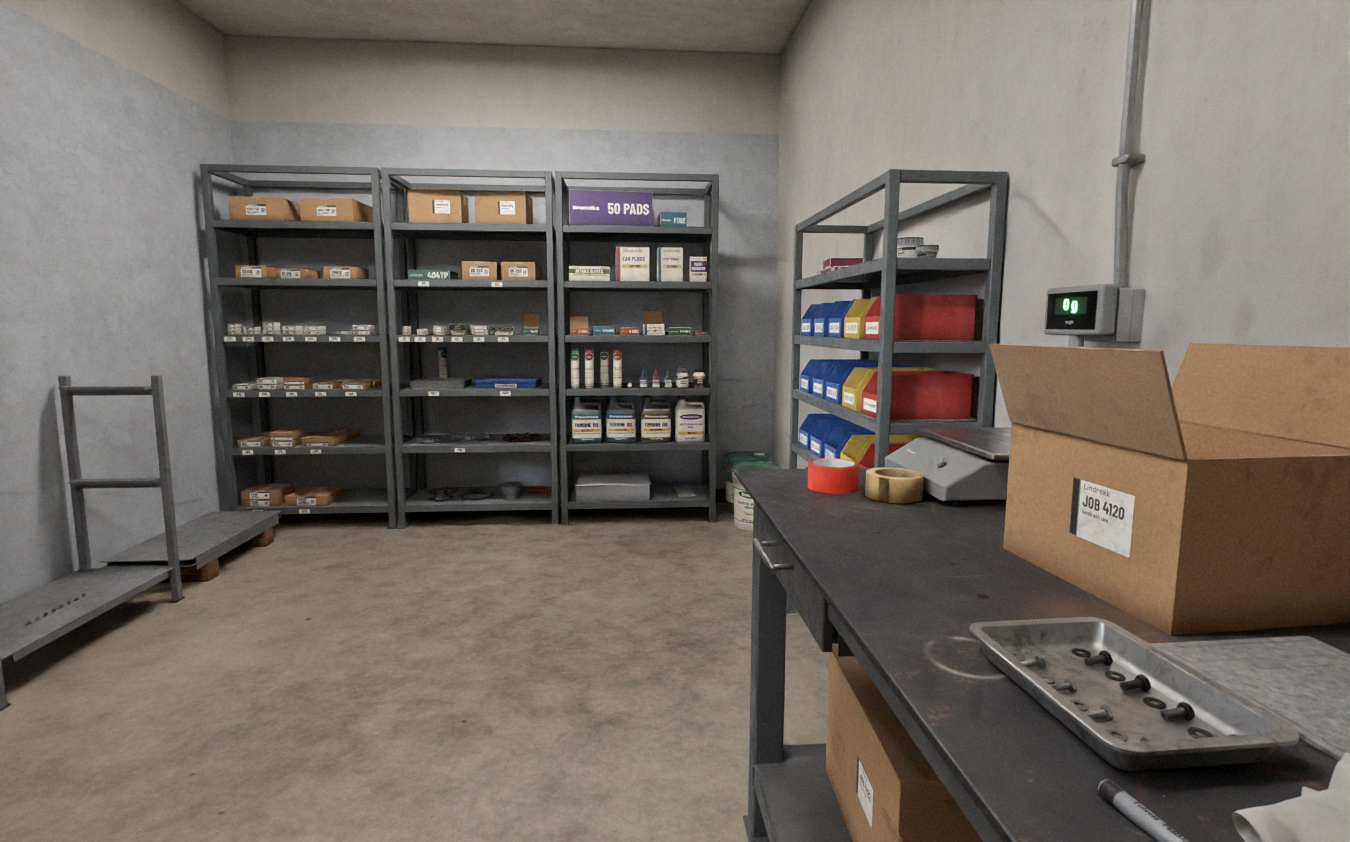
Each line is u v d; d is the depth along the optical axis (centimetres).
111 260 320.1
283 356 437.0
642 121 435.9
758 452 458.7
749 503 403.9
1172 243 125.3
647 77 432.8
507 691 227.5
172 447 362.2
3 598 263.6
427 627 275.5
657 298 450.8
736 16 383.2
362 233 427.2
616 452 461.7
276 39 413.4
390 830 164.8
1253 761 52.5
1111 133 140.9
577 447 412.3
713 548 374.5
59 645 259.0
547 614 288.2
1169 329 126.2
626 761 191.2
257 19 388.9
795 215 402.8
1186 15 121.9
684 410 418.2
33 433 277.4
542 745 198.3
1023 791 49.6
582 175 392.6
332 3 369.3
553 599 304.0
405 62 420.7
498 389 404.3
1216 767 52.4
